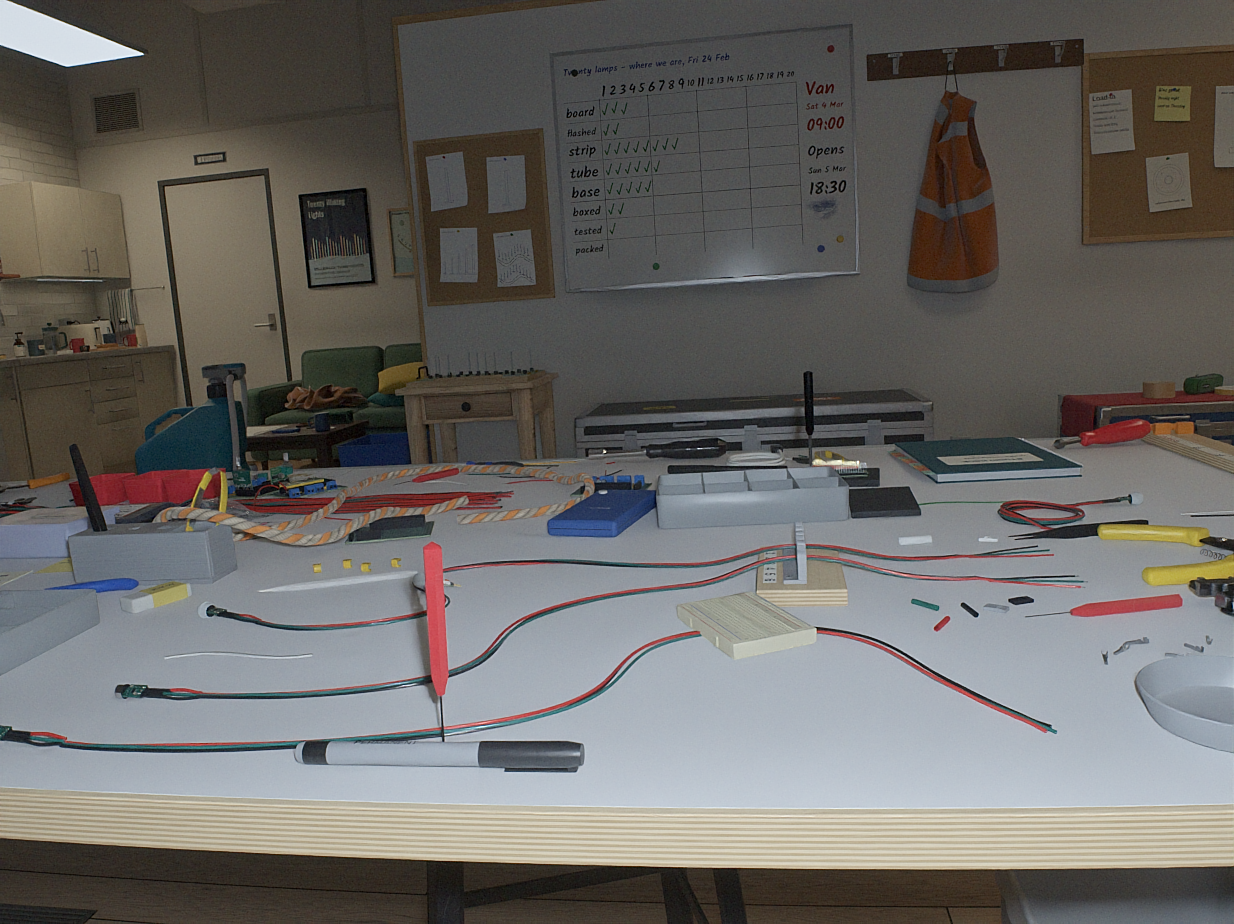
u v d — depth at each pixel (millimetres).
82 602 644
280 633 621
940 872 1497
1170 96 3100
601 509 870
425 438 3284
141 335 6389
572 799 386
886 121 3256
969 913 1389
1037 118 3185
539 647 566
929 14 3171
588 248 3468
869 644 533
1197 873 951
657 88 3330
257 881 1591
